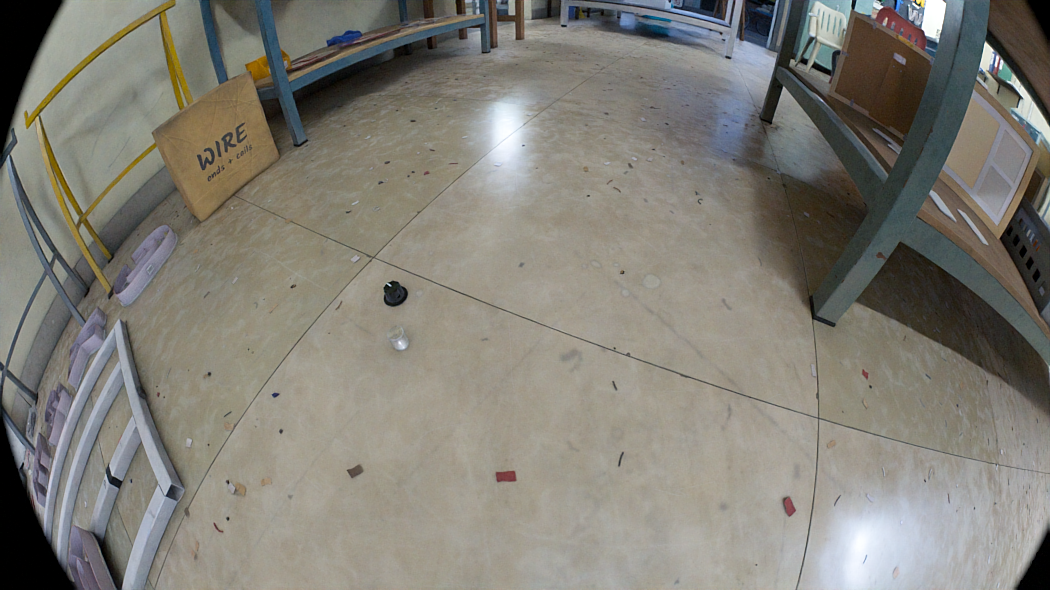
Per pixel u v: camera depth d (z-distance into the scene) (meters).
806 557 0.187
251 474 0.229
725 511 0.234
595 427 0.295
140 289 0.373
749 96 1.097
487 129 0.708
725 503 0.239
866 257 0.280
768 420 0.288
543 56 1.270
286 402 0.290
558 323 0.371
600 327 0.368
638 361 0.340
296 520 0.211
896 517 0.179
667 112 0.829
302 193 0.560
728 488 0.248
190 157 0.438
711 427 0.289
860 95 0.460
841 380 0.310
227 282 0.402
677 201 0.533
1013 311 0.144
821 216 0.541
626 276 0.419
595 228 0.479
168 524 0.149
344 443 0.270
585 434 0.290
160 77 0.452
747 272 0.428
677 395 0.314
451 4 1.633
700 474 0.260
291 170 0.634
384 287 0.378
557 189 0.544
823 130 0.432
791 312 0.381
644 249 0.452
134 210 0.531
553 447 0.282
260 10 0.425
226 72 0.708
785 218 0.523
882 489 0.208
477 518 0.238
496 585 0.200
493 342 0.354
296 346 0.337
